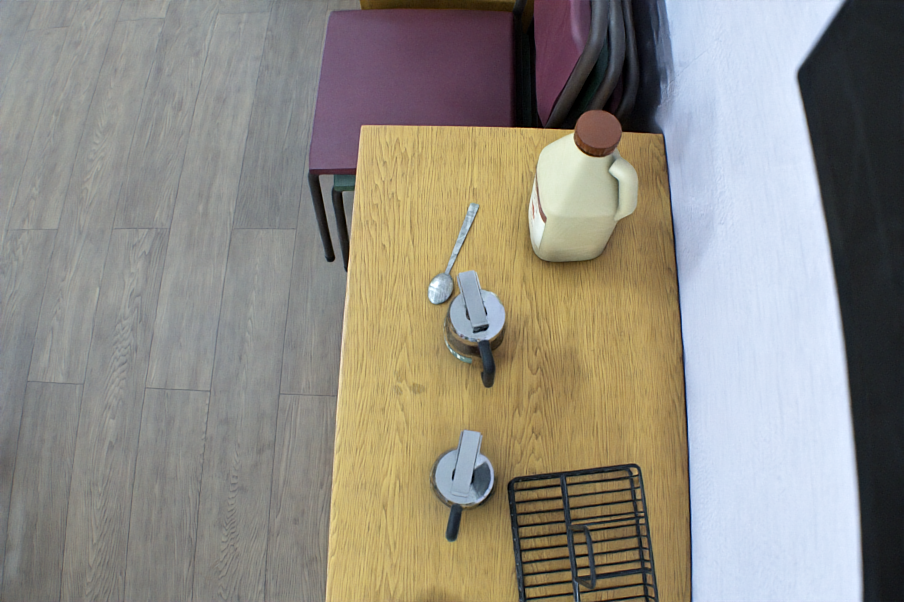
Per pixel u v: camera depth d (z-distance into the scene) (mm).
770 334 613
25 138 1941
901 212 244
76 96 1984
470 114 1259
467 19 1327
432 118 1254
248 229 1836
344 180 1303
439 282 896
